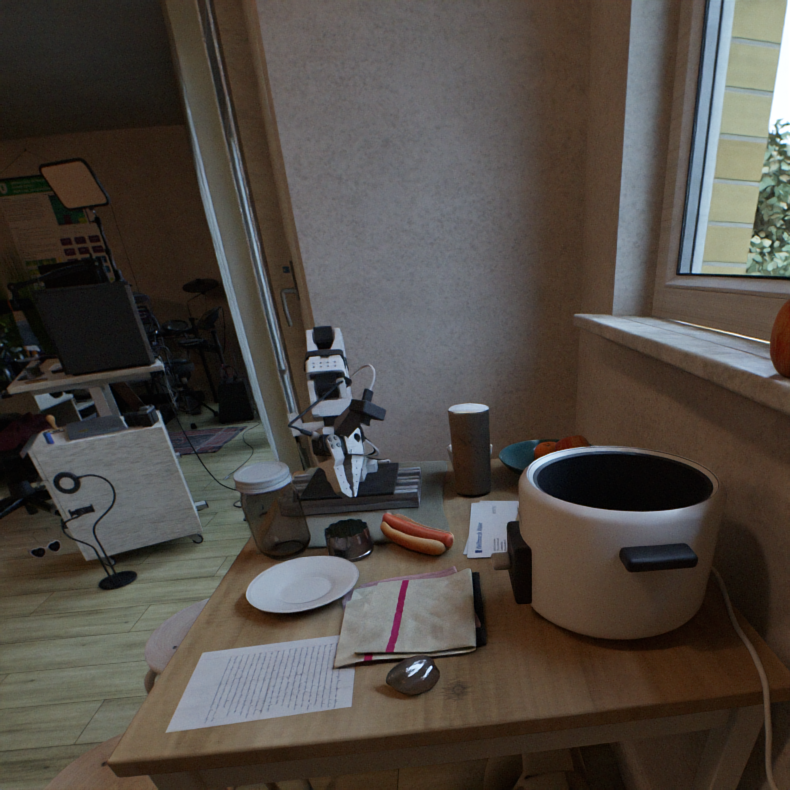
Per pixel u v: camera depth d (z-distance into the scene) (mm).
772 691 521
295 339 2040
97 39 2345
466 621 580
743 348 631
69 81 2808
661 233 984
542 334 1340
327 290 1201
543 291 1278
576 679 531
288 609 606
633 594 512
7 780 1272
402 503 883
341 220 1121
